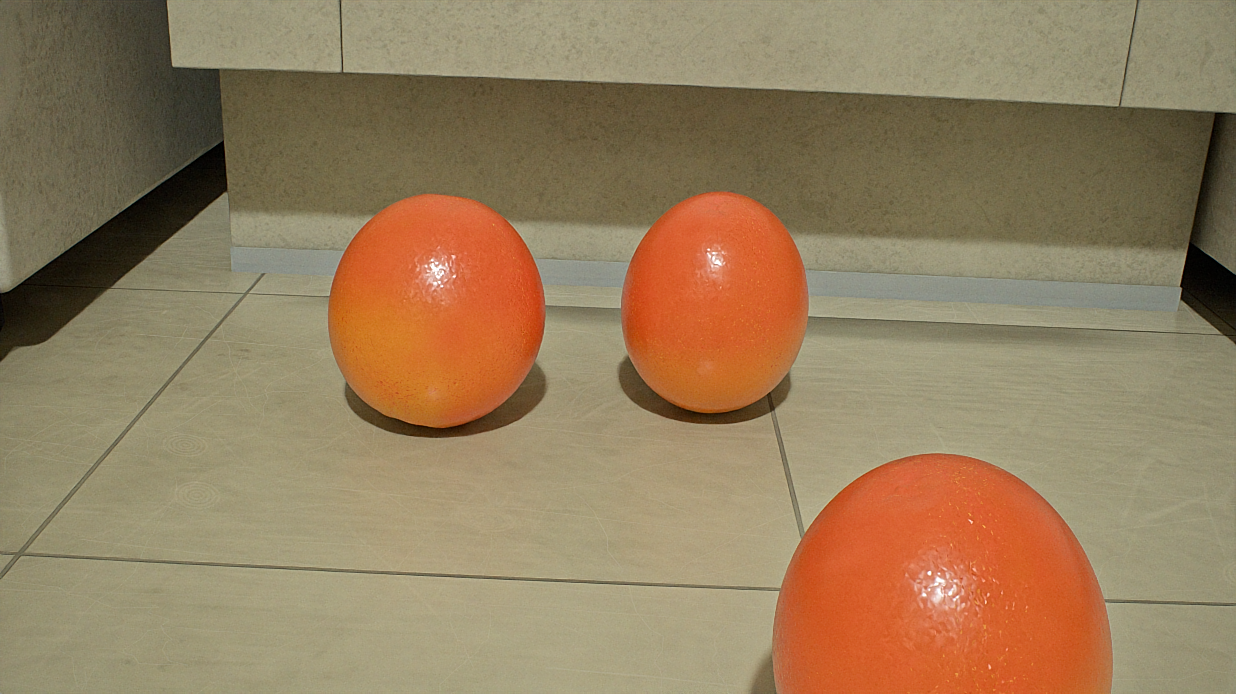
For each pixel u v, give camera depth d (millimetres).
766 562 369
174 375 479
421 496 398
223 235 652
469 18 490
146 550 361
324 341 518
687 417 462
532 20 490
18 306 543
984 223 584
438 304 408
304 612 335
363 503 392
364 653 319
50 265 596
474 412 429
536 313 428
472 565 361
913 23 488
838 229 587
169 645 318
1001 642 226
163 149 619
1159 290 593
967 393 493
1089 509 406
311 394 468
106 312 540
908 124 568
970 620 226
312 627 329
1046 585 232
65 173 509
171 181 751
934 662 225
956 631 225
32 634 320
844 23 489
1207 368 529
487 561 363
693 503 401
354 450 426
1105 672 241
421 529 379
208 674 308
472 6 489
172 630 325
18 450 416
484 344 413
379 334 410
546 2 488
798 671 242
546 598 347
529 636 329
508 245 423
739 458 432
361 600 342
